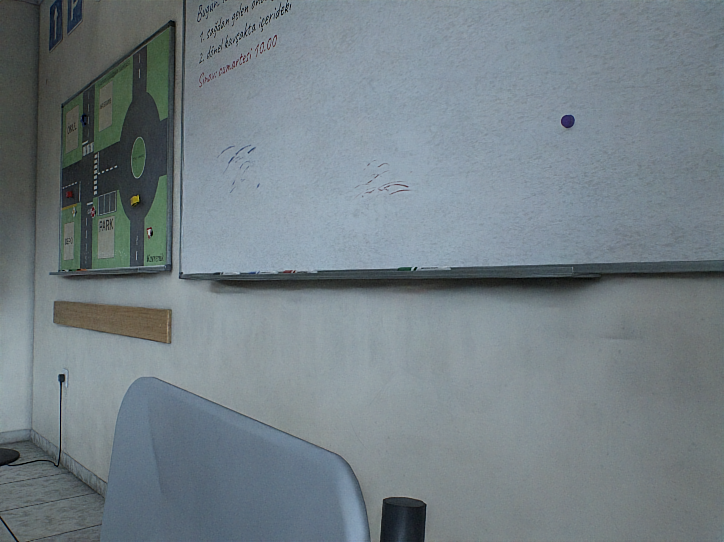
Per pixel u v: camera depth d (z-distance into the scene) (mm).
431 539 1276
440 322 1270
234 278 1740
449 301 1253
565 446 1050
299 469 340
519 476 1118
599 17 1003
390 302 1384
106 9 2884
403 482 1341
